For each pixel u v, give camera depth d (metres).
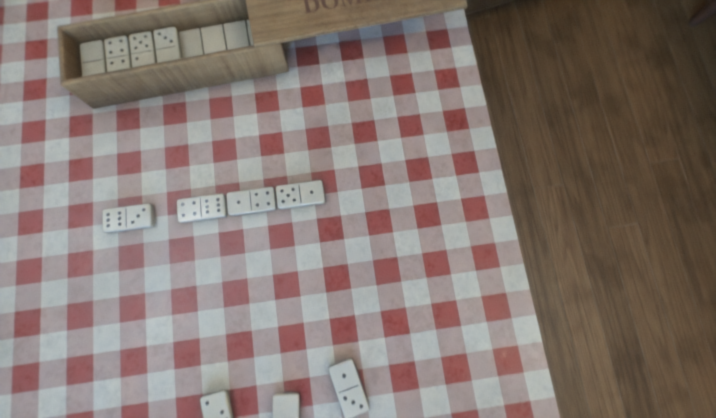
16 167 0.381
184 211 0.365
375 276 0.361
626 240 1.142
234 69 0.381
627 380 1.060
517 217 1.155
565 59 1.268
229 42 0.388
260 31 0.356
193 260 0.363
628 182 1.180
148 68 0.355
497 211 0.374
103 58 0.375
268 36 0.355
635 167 1.190
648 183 1.179
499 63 1.264
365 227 0.370
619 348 1.077
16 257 0.363
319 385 0.340
